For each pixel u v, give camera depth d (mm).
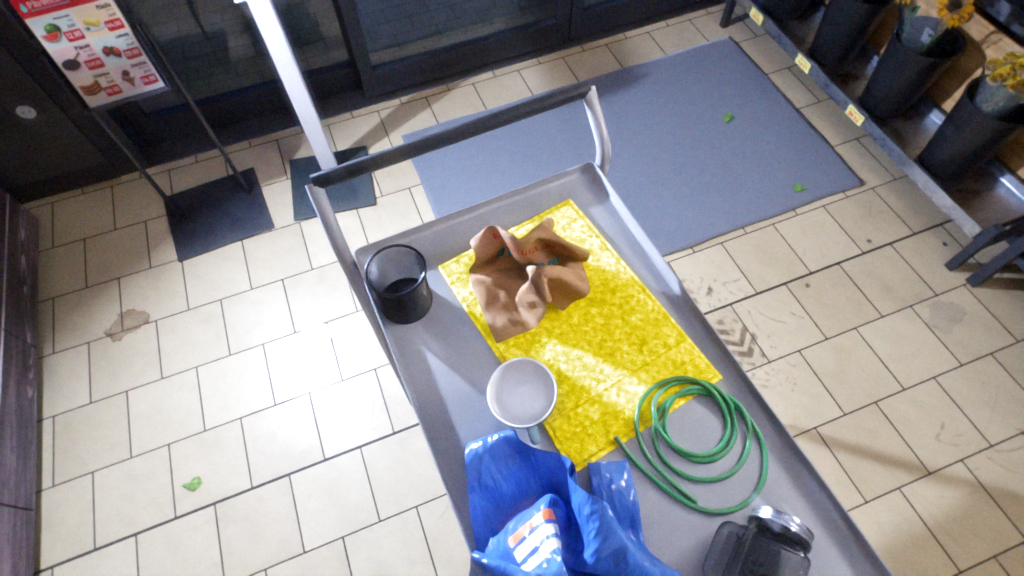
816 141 2210
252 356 1834
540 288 830
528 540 670
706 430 796
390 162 892
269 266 2002
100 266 2019
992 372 1747
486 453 747
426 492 1613
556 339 865
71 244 2069
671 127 2273
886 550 1515
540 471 750
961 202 1863
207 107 2250
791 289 1904
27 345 1720
